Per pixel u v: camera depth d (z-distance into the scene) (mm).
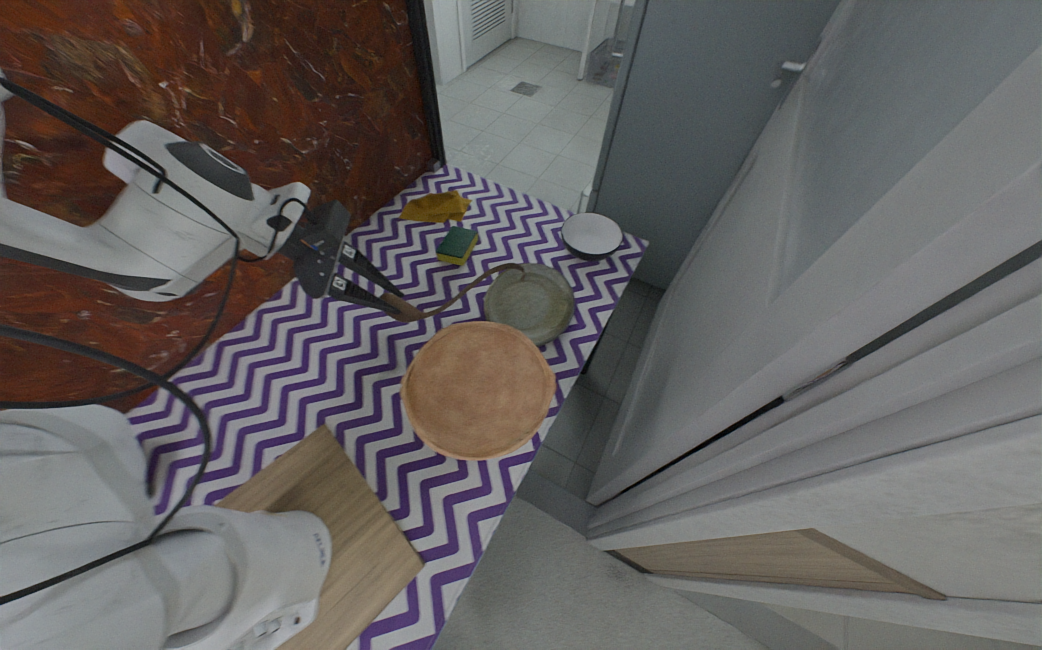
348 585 519
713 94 1103
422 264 882
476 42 3090
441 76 2898
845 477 287
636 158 1361
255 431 649
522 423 588
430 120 996
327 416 667
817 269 375
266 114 646
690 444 603
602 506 1166
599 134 2594
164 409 668
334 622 496
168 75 515
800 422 347
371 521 565
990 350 207
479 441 575
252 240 495
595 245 916
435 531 569
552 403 691
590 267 888
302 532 506
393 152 945
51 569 223
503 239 936
